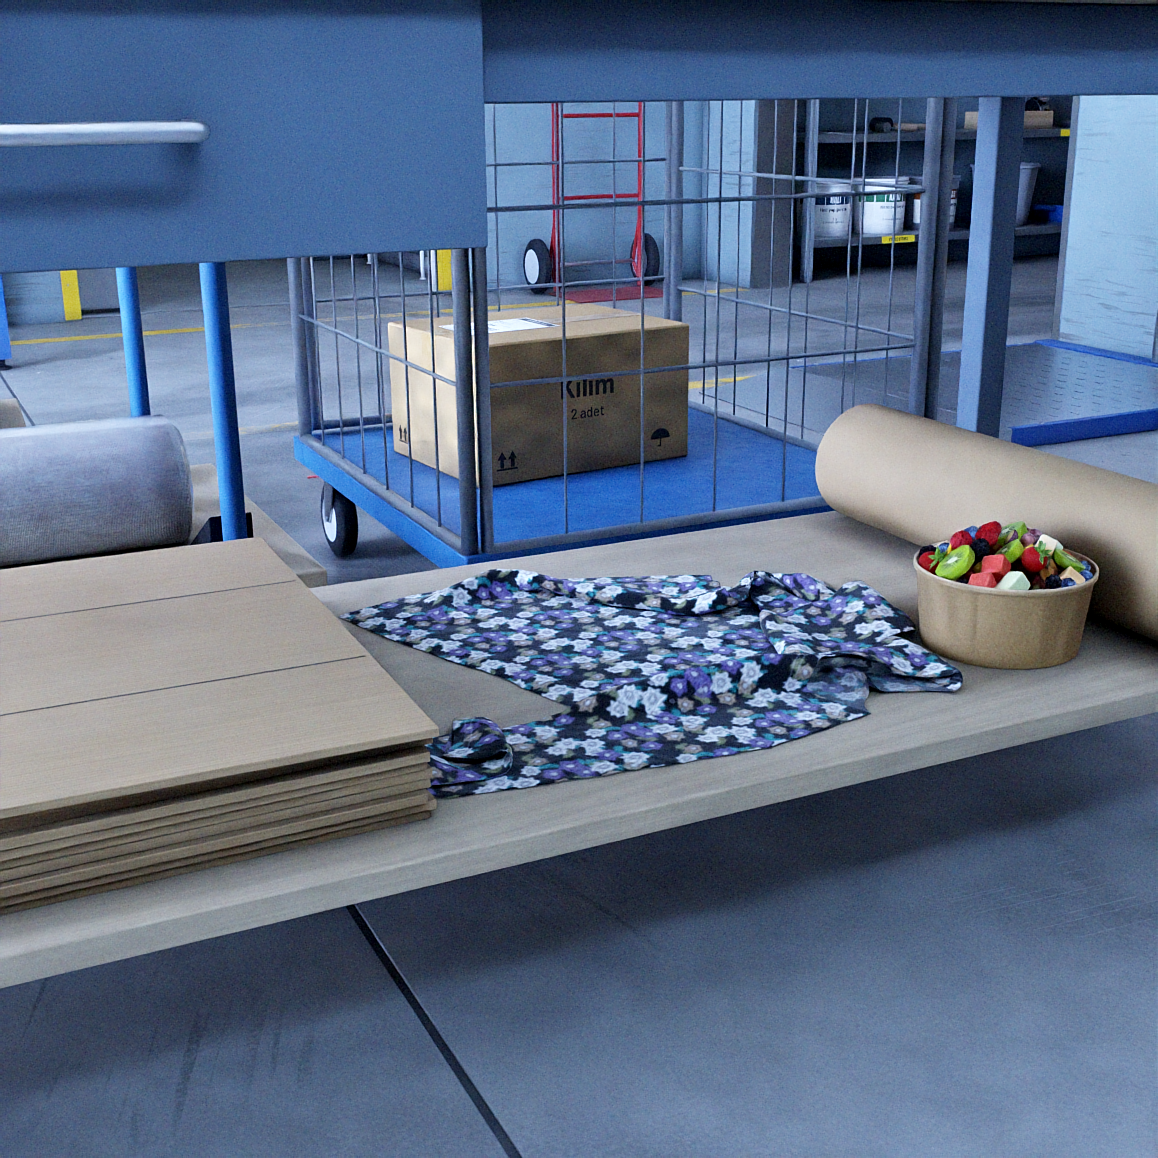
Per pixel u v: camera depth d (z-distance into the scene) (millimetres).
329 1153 1060
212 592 1310
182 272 6395
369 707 1060
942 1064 1150
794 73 934
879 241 5937
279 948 1315
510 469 2111
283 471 2987
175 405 3637
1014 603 1305
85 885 962
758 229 5613
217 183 783
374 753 1037
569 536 1846
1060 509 1433
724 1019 1208
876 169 6238
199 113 770
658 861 1457
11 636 1208
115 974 1279
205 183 780
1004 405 3318
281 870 999
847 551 1678
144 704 1070
